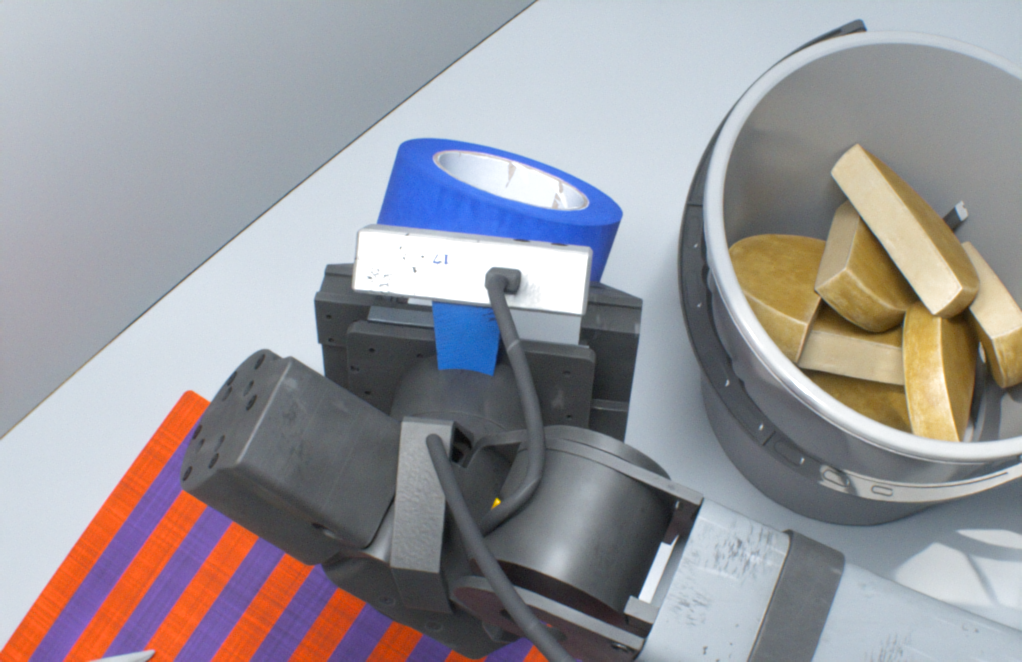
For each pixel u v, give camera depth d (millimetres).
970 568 882
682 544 460
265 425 432
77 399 925
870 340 834
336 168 1005
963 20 1078
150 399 926
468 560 448
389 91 1002
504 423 520
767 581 410
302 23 846
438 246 502
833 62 772
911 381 777
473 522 396
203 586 869
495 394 526
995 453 659
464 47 1041
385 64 967
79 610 859
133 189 833
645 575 423
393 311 545
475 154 690
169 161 843
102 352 940
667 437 920
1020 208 834
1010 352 780
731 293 694
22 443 910
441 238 503
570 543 405
